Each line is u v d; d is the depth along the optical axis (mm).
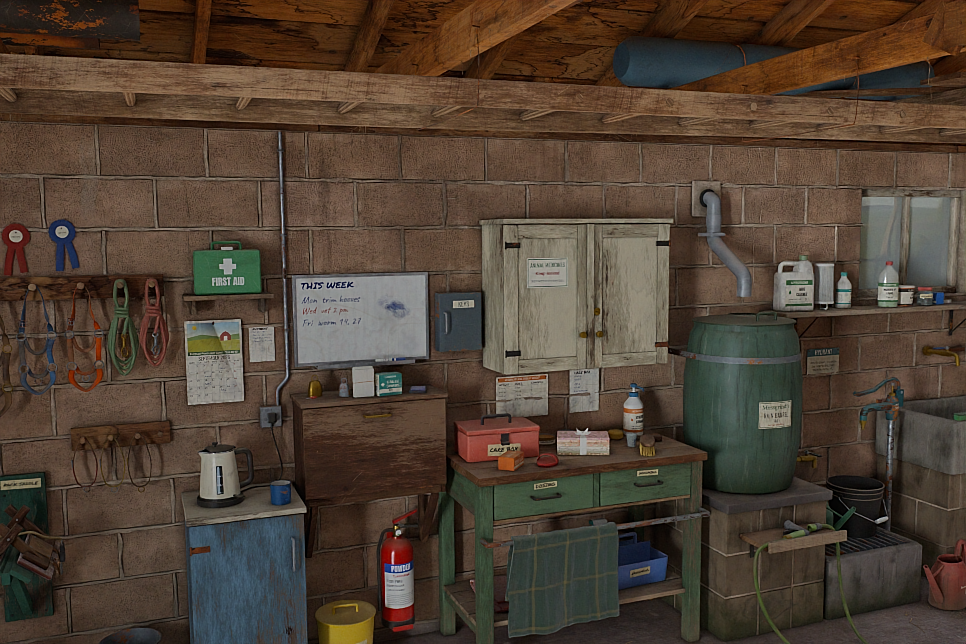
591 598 3659
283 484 3496
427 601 4072
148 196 3475
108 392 3490
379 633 4000
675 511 4286
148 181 3470
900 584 4317
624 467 3726
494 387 4091
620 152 4211
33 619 3470
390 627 3850
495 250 3843
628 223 4063
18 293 3321
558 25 3683
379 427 3636
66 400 3437
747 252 4531
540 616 3556
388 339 3870
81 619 3534
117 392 3502
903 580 4321
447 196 3920
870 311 4583
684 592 3962
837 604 4181
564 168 4116
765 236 4562
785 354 3960
